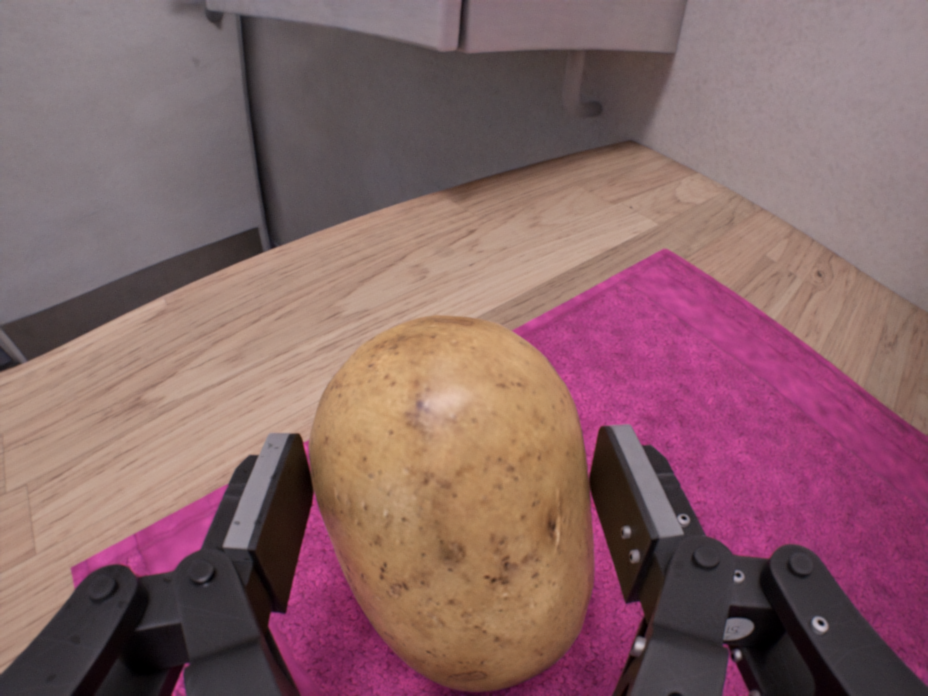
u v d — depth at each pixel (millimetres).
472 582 93
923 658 149
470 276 311
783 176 421
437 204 376
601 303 296
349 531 101
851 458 220
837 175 374
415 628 97
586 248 348
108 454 193
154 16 989
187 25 1051
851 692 51
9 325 1191
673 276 326
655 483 93
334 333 265
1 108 922
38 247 1133
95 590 62
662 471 102
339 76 964
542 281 314
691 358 267
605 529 108
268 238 1709
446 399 98
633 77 499
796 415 241
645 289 311
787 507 198
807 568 68
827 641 57
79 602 61
